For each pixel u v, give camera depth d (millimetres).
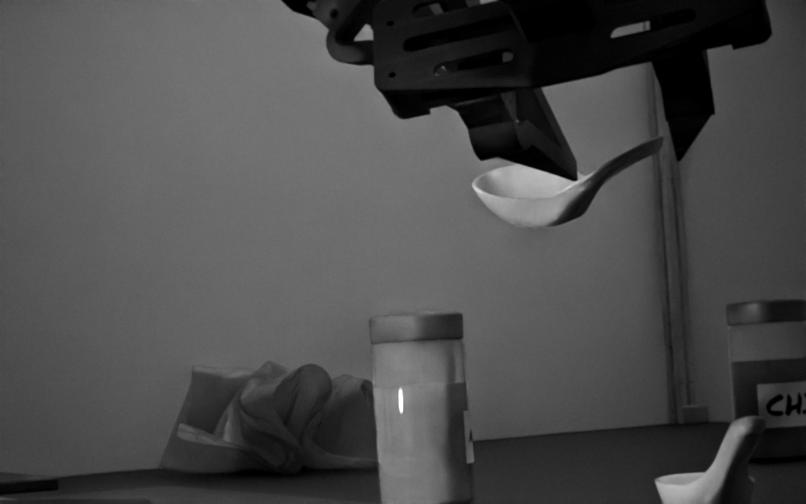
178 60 1530
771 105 1636
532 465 1230
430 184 1643
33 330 1455
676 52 658
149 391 1500
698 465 1126
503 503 925
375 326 934
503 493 993
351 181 1604
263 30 1571
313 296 1579
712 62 1708
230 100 1551
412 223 1631
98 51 1496
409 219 1630
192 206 1528
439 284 1641
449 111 1657
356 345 1596
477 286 1660
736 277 1689
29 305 1455
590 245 1724
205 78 1541
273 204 1565
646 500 890
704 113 678
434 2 689
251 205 1555
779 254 1635
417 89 673
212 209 1537
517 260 1683
